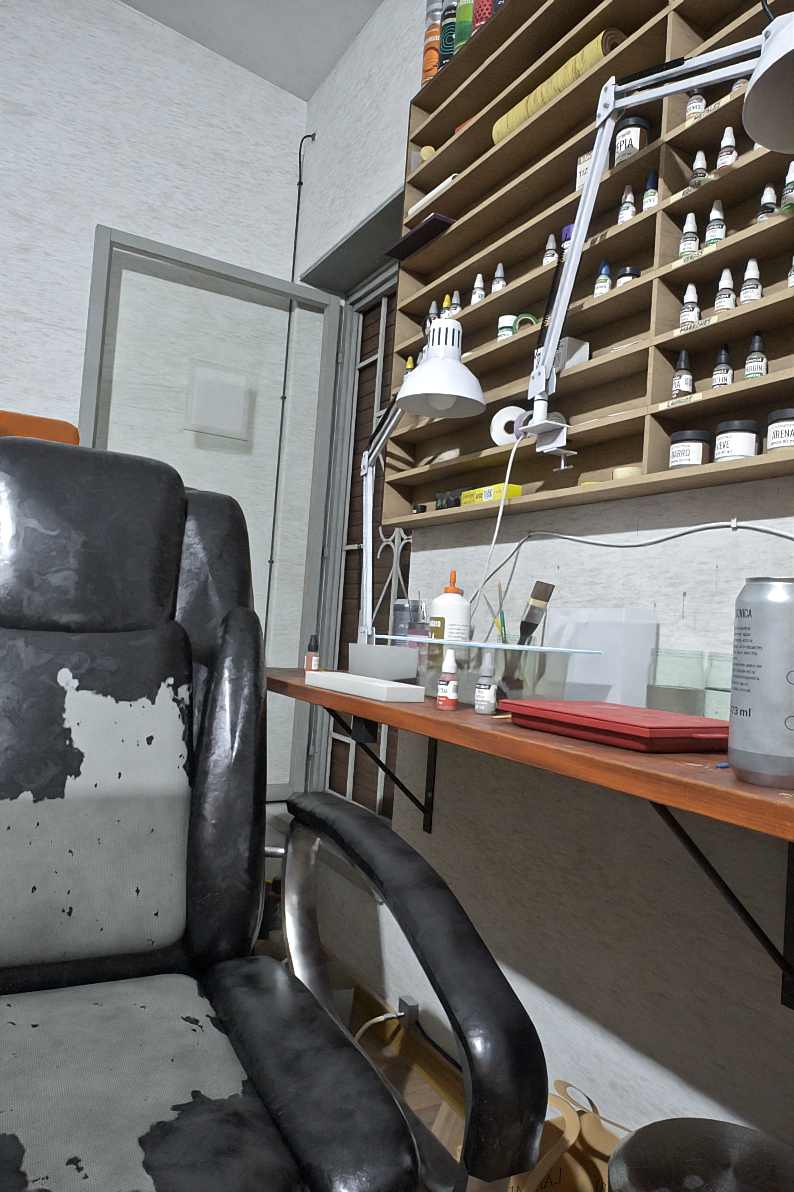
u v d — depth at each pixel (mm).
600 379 1342
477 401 1504
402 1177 665
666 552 1222
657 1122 908
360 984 1908
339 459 2720
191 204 2554
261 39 2503
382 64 2250
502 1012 692
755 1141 865
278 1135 707
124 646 1097
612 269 1369
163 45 2514
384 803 2372
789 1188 790
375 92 2275
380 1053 1736
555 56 1448
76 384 2386
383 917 1861
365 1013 1872
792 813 546
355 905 1982
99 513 1138
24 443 1141
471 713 1013
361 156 2322
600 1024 1259
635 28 1369
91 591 1095
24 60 2322
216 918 1025
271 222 2683
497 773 1536
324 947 2100
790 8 1051
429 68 1854
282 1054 803
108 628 1097
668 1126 894
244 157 2639
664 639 1212
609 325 1364
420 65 2051
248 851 1051
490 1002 698
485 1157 648
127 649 1097
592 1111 1173
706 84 955
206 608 1192
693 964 1120
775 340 1083
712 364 1170
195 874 1035
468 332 1718
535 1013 1390
